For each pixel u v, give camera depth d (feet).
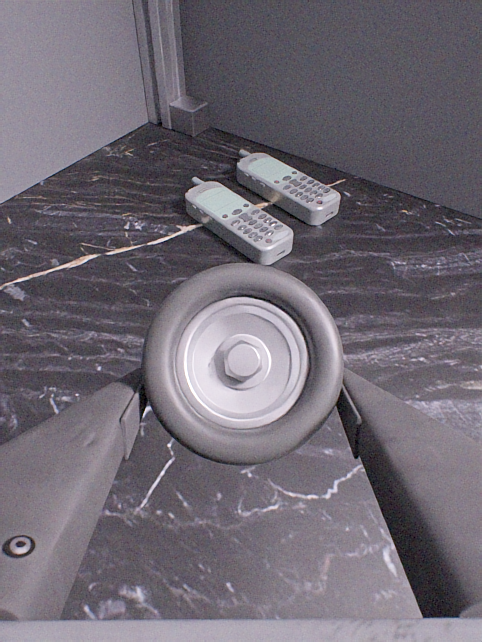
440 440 0.366
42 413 1.178
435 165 1.730
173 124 2.166
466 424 1.175
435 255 1.612
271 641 0.186
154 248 1.615
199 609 0.898
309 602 0.909
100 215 1.737
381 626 0.195
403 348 1.335
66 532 0.281
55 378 1.250
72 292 1.466
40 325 1.373
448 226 1.723
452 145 1.654
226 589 0.922
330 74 1.746
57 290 1.471
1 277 1.507
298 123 1.944
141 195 1.828
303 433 0.445
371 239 1.665
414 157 1.757
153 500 1.037
